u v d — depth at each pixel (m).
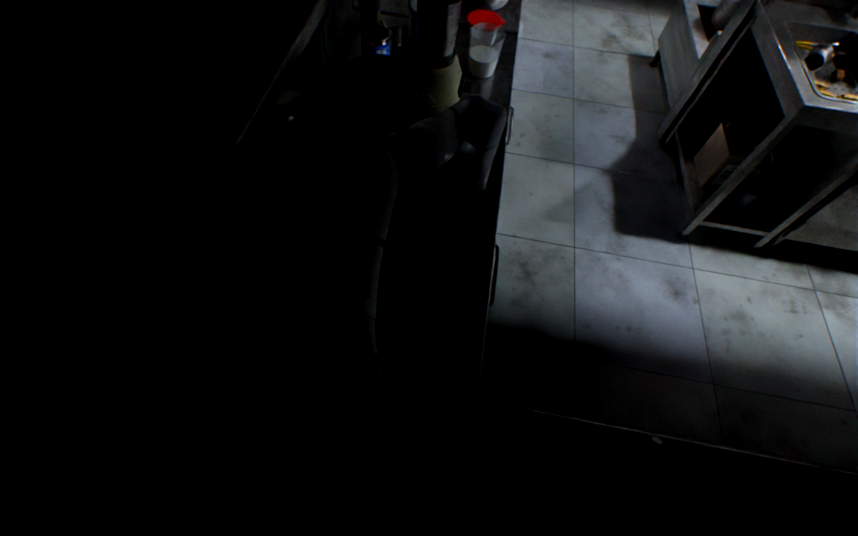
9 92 0.519
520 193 2.395
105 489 0.793
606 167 2.535
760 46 1.897
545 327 1.983
